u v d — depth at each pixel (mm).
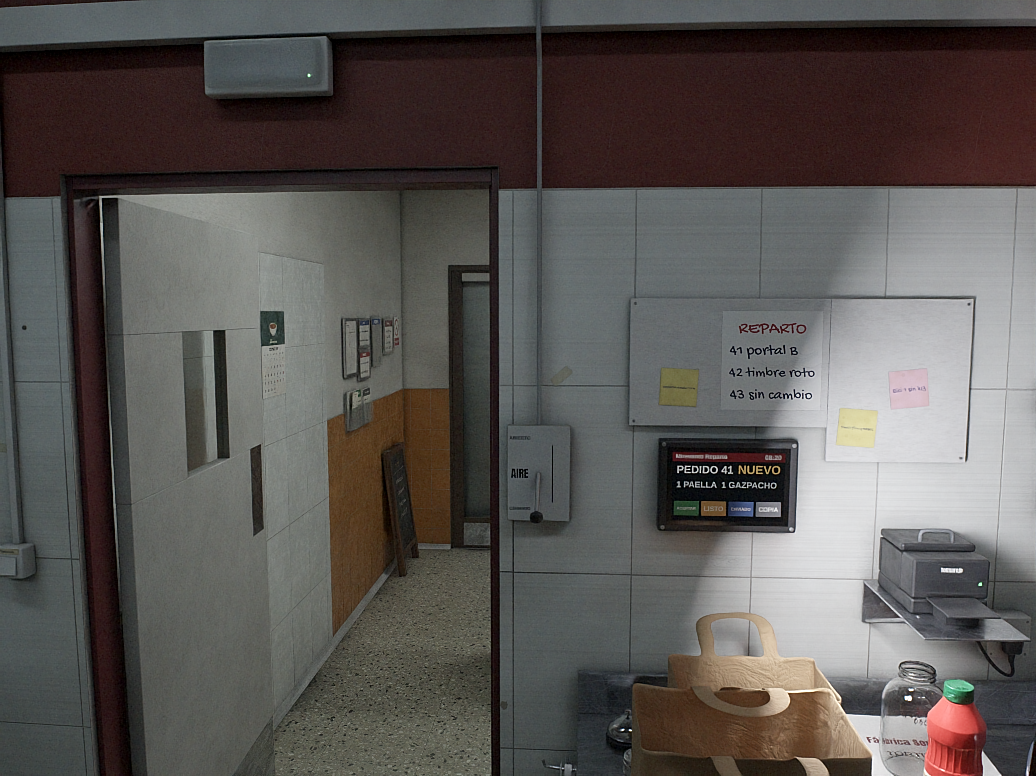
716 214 1598
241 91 1605
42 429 1749
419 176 1654
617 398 1648
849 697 1647
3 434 1757
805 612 1661
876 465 1621
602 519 1674
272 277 3372
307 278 3803
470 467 6078
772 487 1604
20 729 1823
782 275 1600
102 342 1828
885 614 1642
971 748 1137
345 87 1636
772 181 1591
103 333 1832
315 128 1648
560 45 1596
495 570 1721
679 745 1256
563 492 1647
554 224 1624
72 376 1744
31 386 1741
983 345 1583
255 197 3204
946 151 1560
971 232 1564
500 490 1684
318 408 3980
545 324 1644
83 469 1770
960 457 1594
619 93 1596
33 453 1756
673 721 1255
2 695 1819
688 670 1471
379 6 1568
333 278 4225
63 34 1620
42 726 1818
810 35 1559
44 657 1801
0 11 1626
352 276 4575
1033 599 1623
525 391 1660
